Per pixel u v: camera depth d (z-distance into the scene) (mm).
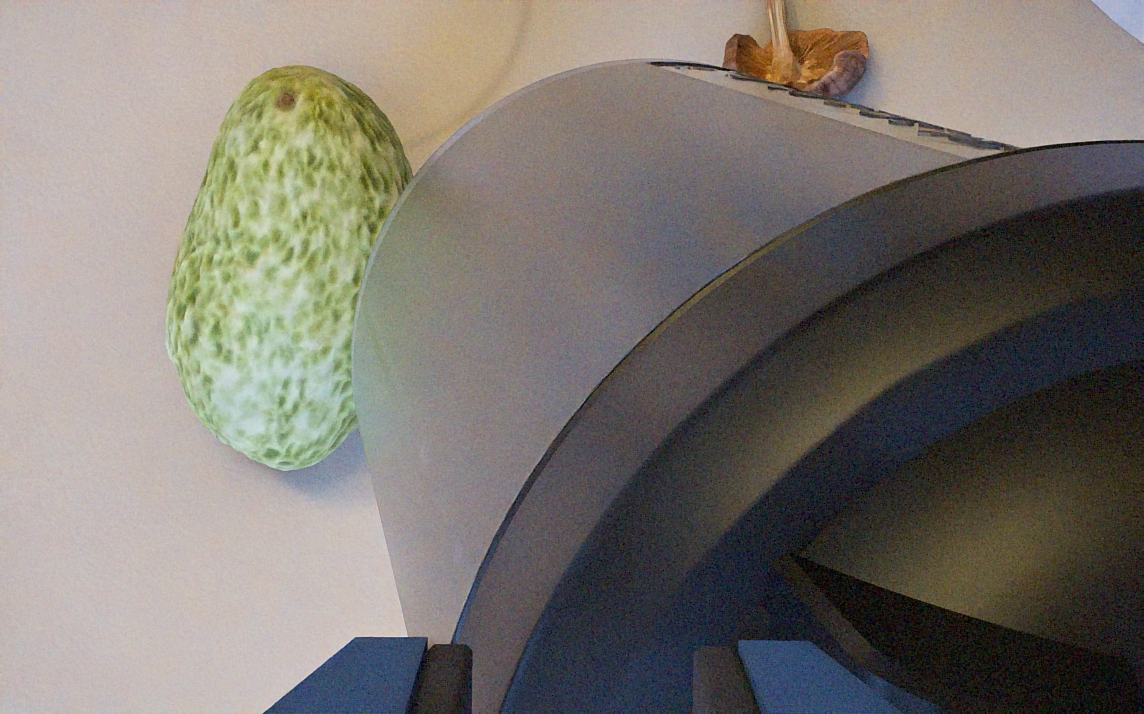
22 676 345
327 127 320
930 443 125
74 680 345
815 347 126
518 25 374
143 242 366
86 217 368
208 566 349
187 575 349
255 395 327
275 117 320
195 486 353
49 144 373
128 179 370
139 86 375
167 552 350
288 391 327
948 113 365
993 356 125
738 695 89
